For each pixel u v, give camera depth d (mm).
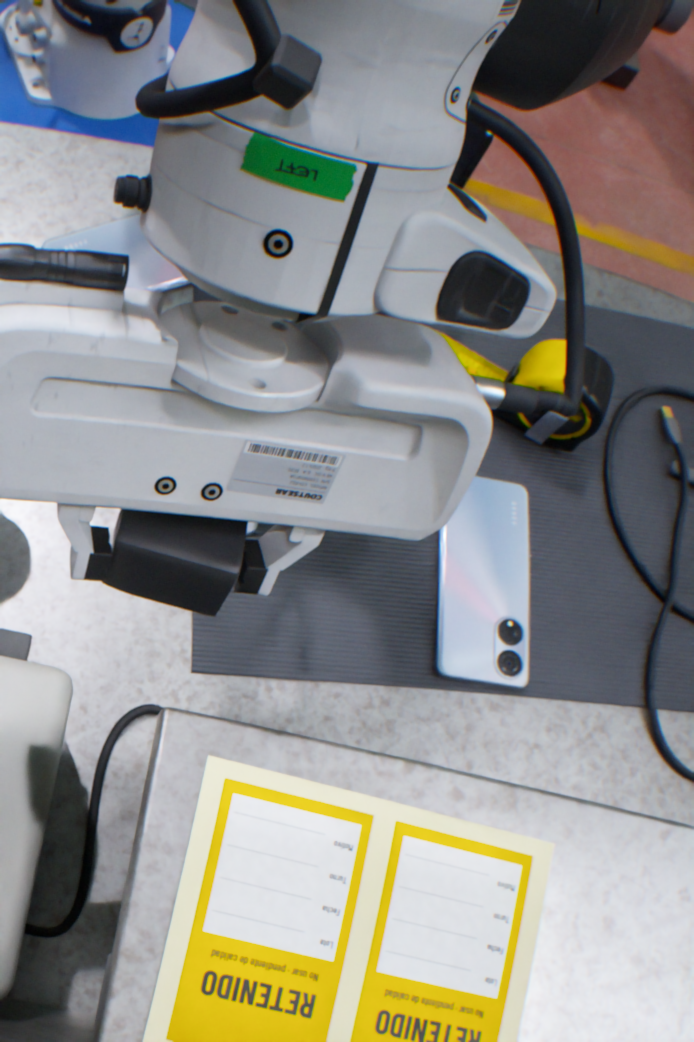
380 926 371
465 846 375
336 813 376
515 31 236
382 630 662
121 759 653
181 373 290
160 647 663
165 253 255
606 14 222
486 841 376
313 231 227
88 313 284
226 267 243
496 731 657
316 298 243
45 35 861
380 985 368
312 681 660
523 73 252
